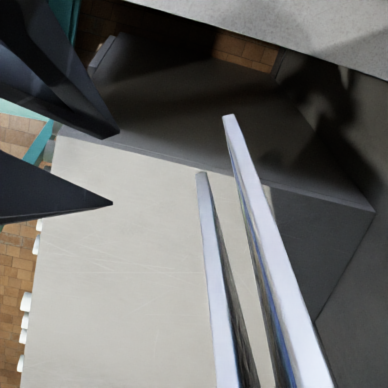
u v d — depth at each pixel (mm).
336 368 717
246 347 480
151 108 835
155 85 974
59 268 741
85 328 809
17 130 1540
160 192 679
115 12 1368
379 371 610
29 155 1106
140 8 1366
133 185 672
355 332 692
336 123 934
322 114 1014
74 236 711
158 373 875
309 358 201
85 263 737
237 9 538
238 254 741
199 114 884
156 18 1383
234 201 692
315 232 726
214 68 1299
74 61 158
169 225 708
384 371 599
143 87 937
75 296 771
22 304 985
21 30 135
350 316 718
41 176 135
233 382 270
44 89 167
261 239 287
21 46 141
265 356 863
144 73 1036
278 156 806
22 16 130
